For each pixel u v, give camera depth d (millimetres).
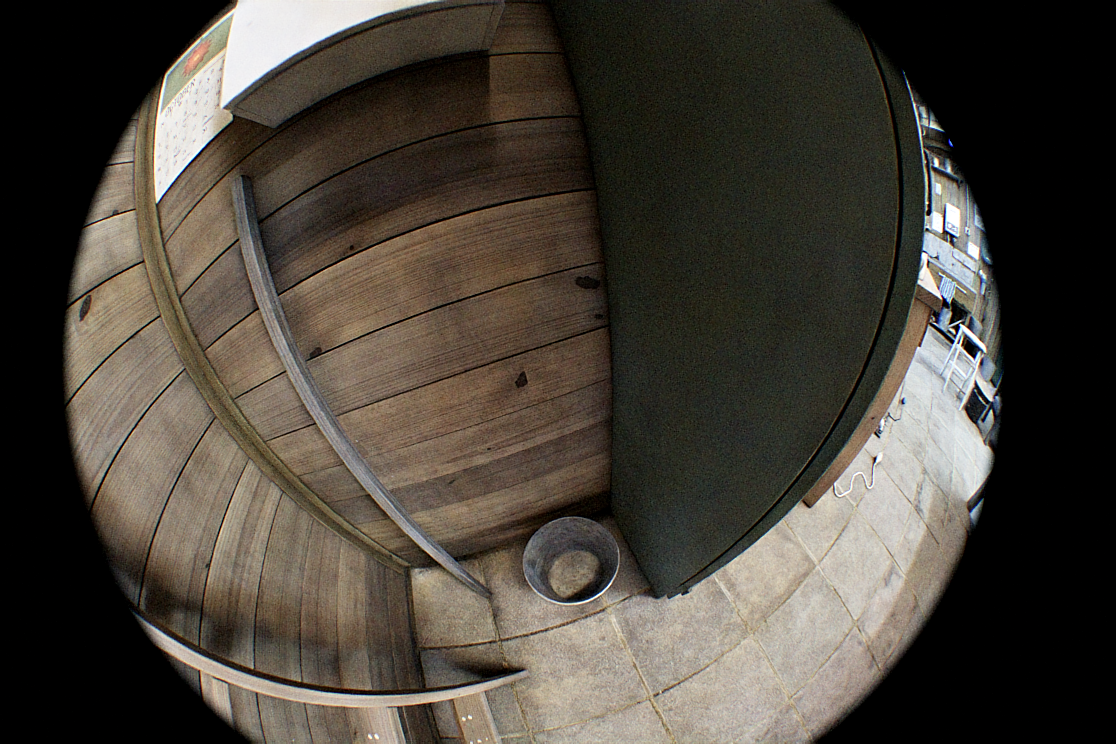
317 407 319
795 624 282
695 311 253
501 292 396
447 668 459
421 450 504
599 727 249
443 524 661
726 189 154
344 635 318
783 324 150
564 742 216
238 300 254
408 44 137
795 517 584
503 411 508
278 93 98
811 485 137
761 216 135
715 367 246
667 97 148
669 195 220
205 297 218
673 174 200
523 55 213
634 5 84
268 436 378
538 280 402
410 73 192
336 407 403
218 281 222
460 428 501
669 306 294
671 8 64
